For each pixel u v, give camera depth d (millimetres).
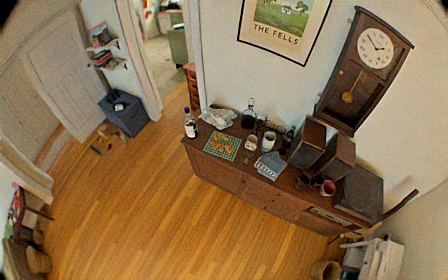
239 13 662
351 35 417
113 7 814
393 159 754
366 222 797
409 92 420
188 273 1246
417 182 667
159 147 2020
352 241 1356
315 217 1059
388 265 574
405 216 820
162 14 3925
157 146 2027
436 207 413
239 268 1296
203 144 1124
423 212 574
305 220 1205
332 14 442
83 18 1017
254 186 1136
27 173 977
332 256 1295
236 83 1081
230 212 1613
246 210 1627
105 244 1280
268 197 1174
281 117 1119
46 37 629
